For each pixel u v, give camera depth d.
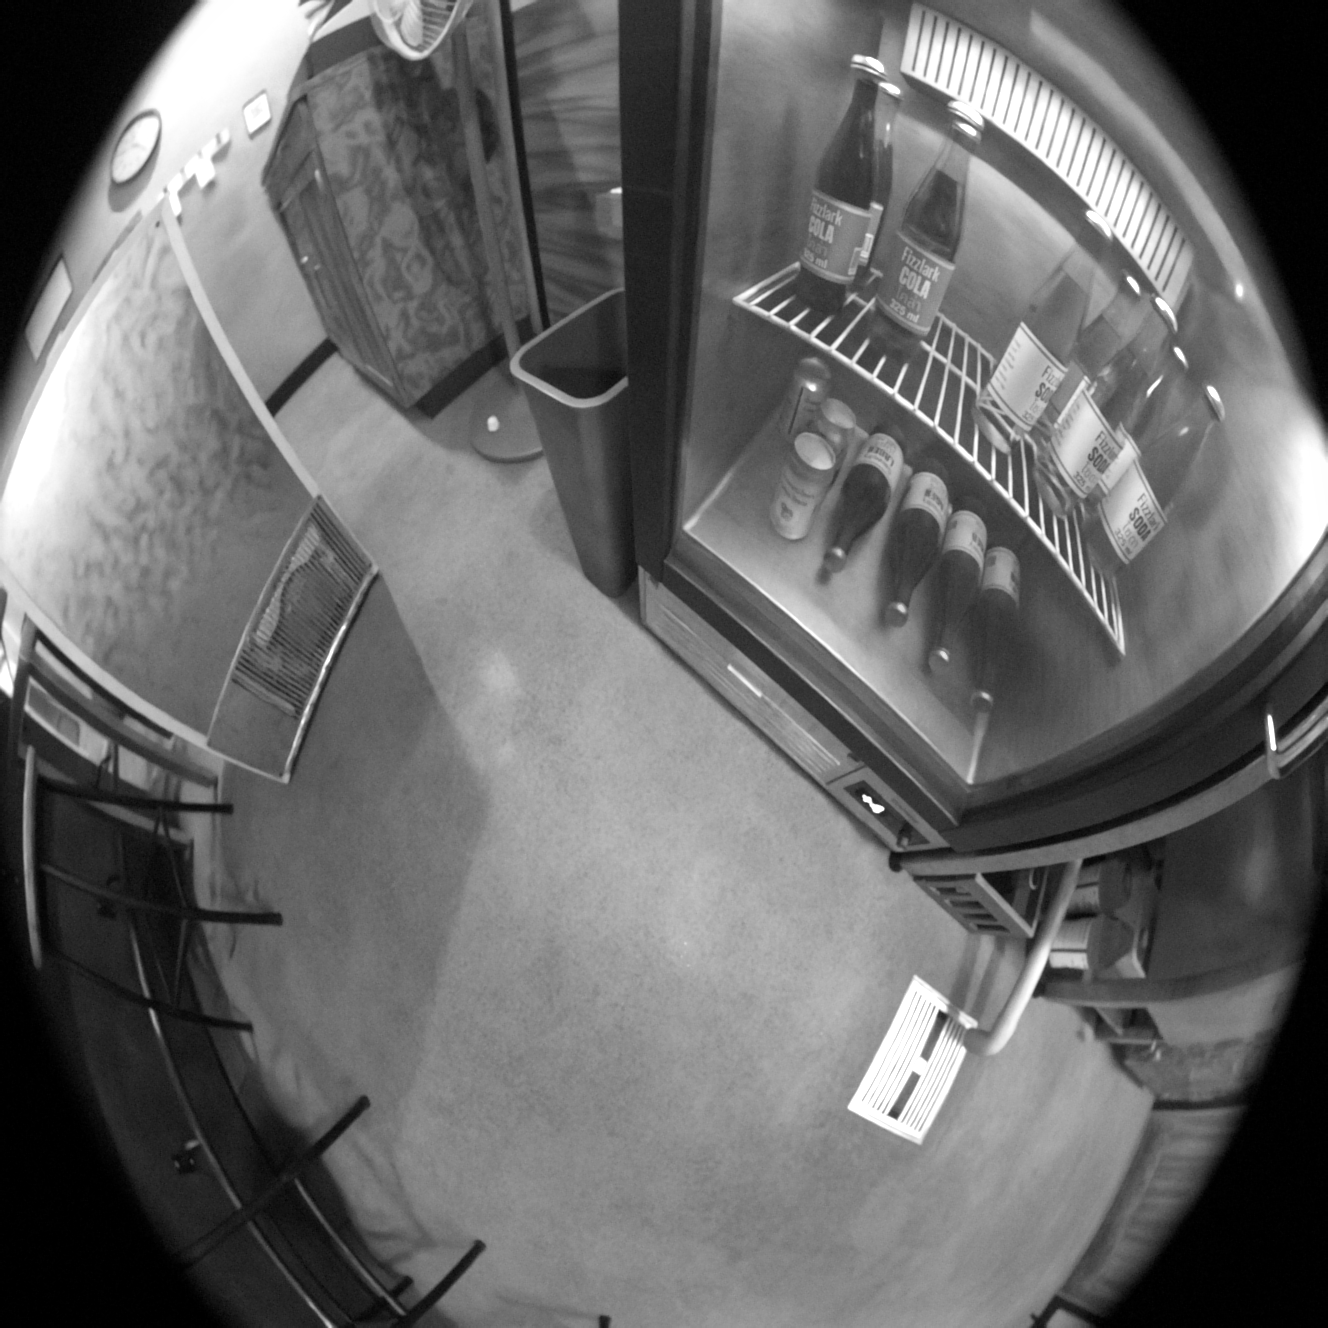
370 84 0.234
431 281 0.708
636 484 0.401
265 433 0.373
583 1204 0.353
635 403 0.319
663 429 0.318
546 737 0.645
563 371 0.477
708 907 0.554
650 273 0.217
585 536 0.603
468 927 0.525
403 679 0.672
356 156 0.341
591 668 0.692
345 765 0.603
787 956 0.524
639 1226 0.338
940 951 0.506
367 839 0.558
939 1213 0.264
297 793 0.570
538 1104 0.425
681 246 0.197
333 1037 0.405
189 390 0.197
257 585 0.434
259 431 0.360
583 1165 0.386
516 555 0.777
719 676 0.600
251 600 0.426
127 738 0.237
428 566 0.767
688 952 0.529
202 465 0.265
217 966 0.371
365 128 0.308
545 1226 0.324
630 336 0.268
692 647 0.601
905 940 0.521
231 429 0.302
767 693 0.531
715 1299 0.252
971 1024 0.442
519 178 0.675
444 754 0.625
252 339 0.806
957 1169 0.308
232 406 0.290
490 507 0.826
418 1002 0.467
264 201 0.475
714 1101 0.438
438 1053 0.437
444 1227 0.283
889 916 0.539
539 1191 0.356
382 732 0.632
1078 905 0.394
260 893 0.477
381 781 0.599
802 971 0.514
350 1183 0.267
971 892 0.429
